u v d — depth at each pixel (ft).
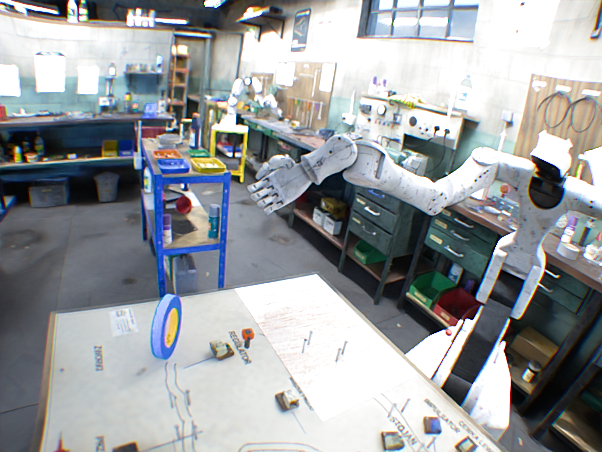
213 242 6.034
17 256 6.656
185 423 1.620
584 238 4.764
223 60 21.395
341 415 1.842
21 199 9.580
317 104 11.878
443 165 7.812
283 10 13.776
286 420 1.763
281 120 14.305
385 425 1.793
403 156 6.821
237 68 18.780
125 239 8.446
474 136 6.928
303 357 2.258
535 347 5.204
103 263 7.235
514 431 4.363
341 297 3.027
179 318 2.185
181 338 2.233
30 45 8.368
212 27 22.429
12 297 5.398
